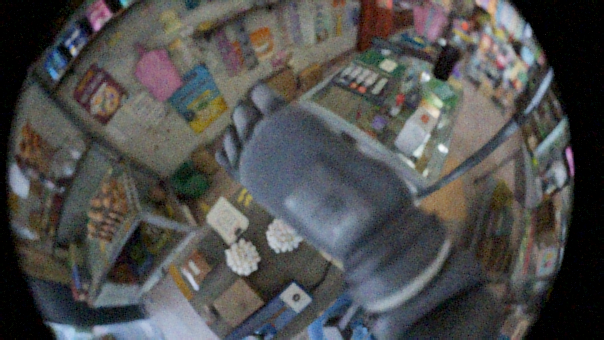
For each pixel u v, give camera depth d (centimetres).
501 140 11.6
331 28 147.5
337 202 7.8
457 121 141.7
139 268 96.6
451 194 113.6
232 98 131.4
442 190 116.9
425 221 6.1
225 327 41.7
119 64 48.4
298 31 123.0
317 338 77.9
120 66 49.7
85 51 24.1
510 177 98.3
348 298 86.5
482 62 126.4
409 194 7.3
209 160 142.6
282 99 9.5
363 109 108.4
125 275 91.6
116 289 58.5
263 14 91.7
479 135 129.4
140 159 96.5
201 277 47.2
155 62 63.8
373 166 7.6
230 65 107.4
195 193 139.6
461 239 96.9
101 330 80.8
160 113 90.8
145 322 99.6
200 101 110.5
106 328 85.6
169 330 97.6
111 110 60.1
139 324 97.8
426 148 135.2
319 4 110.5
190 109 108.1
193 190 135.1
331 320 11.4
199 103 110.9
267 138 9.1
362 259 6.6
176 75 80.0
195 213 142.3
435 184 31.3
